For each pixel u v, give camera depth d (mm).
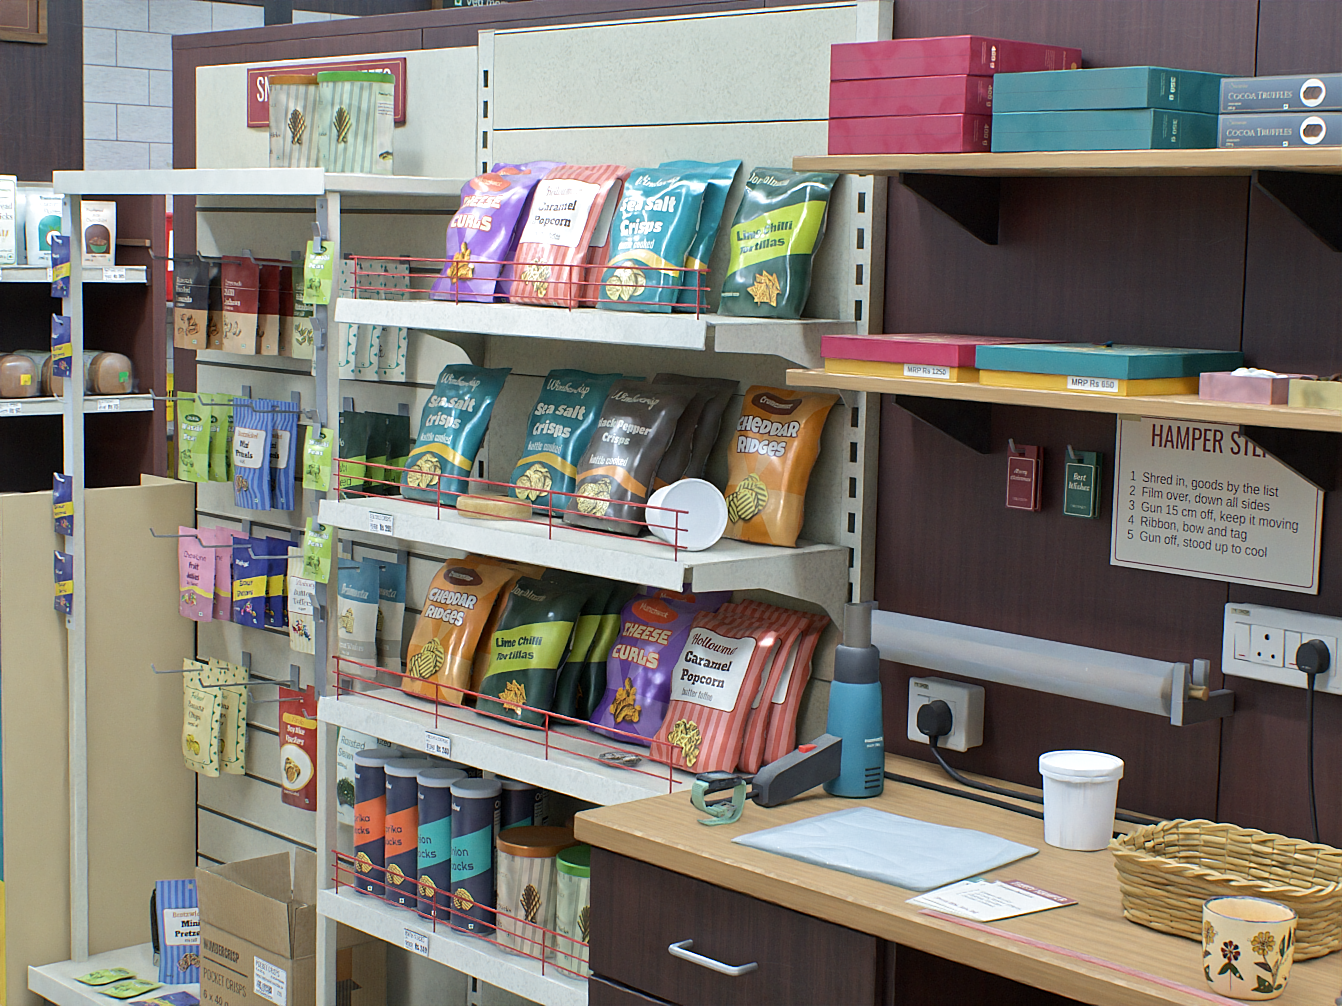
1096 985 2263
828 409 3199
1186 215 2809
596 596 3522
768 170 3280
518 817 3508
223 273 4164
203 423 4260
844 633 2961
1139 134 2569
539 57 3650
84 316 6105
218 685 4182
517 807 3506
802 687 3242
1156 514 2862
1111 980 2251
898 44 2821
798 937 2585
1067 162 2641
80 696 4358
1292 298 2708
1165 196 2830
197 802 4594
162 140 6307
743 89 3316
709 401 3352
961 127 2753
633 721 3357
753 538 3210
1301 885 2450
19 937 4385
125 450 5990
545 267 3444
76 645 4341
